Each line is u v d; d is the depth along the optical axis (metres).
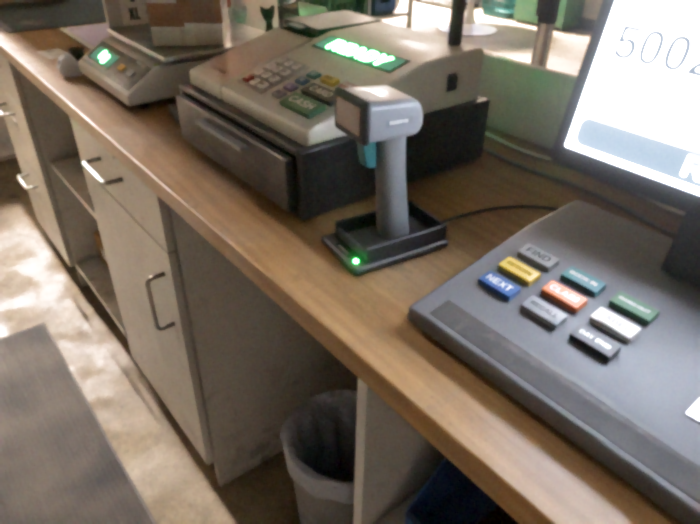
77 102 1.196
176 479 1.515
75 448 1.584
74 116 1.181
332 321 0.624
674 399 0.486
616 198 0.877
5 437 1.610
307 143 0.749
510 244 0.665
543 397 0.502
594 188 0.904
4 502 1.445
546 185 0.910
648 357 0.522
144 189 1.073
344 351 0.601
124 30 1.322
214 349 1.268
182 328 1.199
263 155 0.787
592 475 0.468
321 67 0.867
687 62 0.538
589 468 0.474
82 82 1.309
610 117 0.599
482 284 0.616
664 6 0.545
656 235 0.666
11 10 1.942
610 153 0.605
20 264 2.325
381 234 0.733
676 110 0.551
